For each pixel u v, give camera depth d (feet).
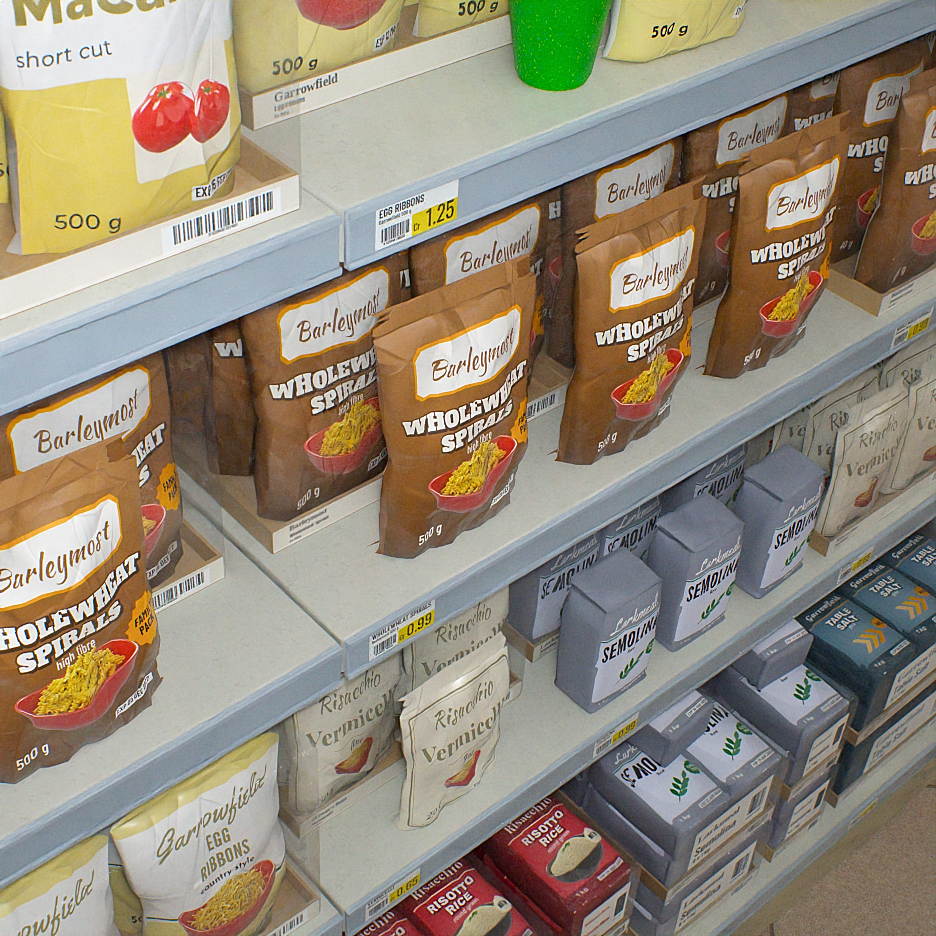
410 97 3.019
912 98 4.212
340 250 2.725
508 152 2.866
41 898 3.365
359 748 4.310
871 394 5.364
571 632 4.572
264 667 3.332
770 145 3.876
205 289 2.525
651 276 3.629
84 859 3.438
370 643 3.468
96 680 2.995
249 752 3.684
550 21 2.943
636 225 3.602
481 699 4.216
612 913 5.223
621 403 3.823
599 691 4.649
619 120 3.063
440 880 5.064
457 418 3.374
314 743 4.166
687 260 3.764
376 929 4.907
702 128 4.098
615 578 4.520
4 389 2.346
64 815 3.013
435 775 4.216
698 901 5.769
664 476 4.041
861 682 6.016
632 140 3.131
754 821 5.772
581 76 3.065
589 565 4.836
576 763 4.664
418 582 3.567
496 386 3.410
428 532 3.575
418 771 4.185
